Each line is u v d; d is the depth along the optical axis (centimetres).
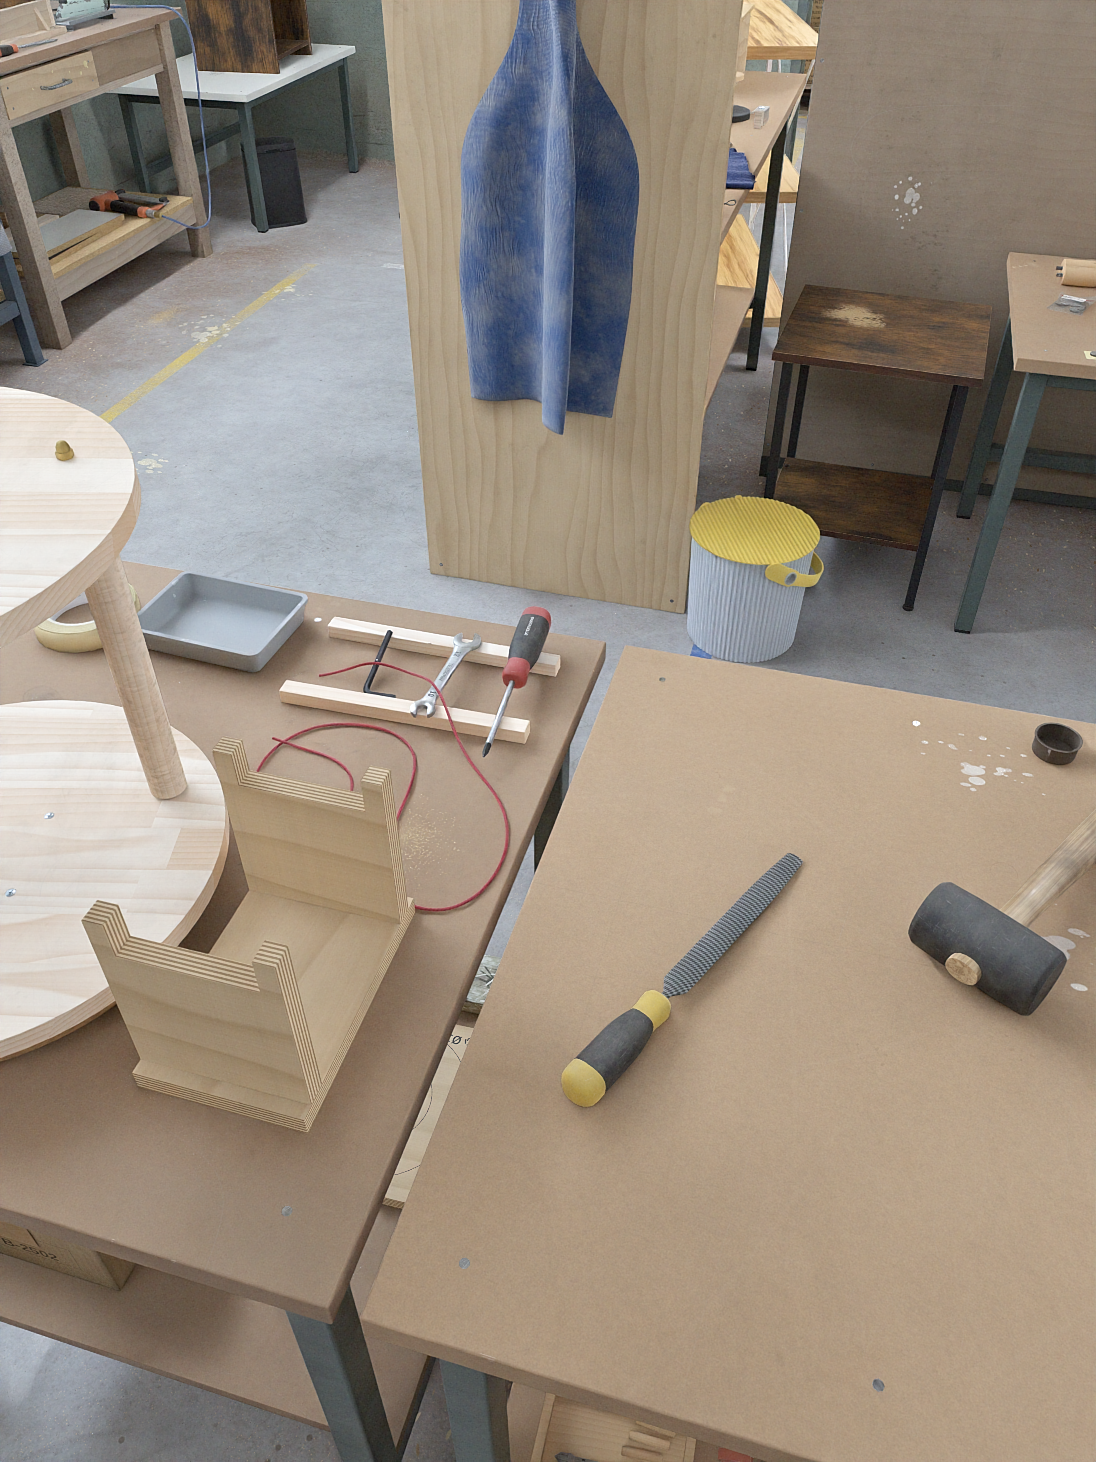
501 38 183.6
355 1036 80.8
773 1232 70.1
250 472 295.4
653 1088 77.7
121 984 71.2
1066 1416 62.3
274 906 87.7
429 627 119.3
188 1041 73.7
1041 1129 75.4
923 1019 82.0
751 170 225.8
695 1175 72.9
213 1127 75.4
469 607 248.1
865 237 250.3
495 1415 82.5
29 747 97.2
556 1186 72.3
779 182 309.8
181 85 423.5
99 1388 128.5
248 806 82.1
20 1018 76.1
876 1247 69.4
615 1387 63.4
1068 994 83.7
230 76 435.9
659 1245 69.4
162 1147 74.3
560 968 85.5
